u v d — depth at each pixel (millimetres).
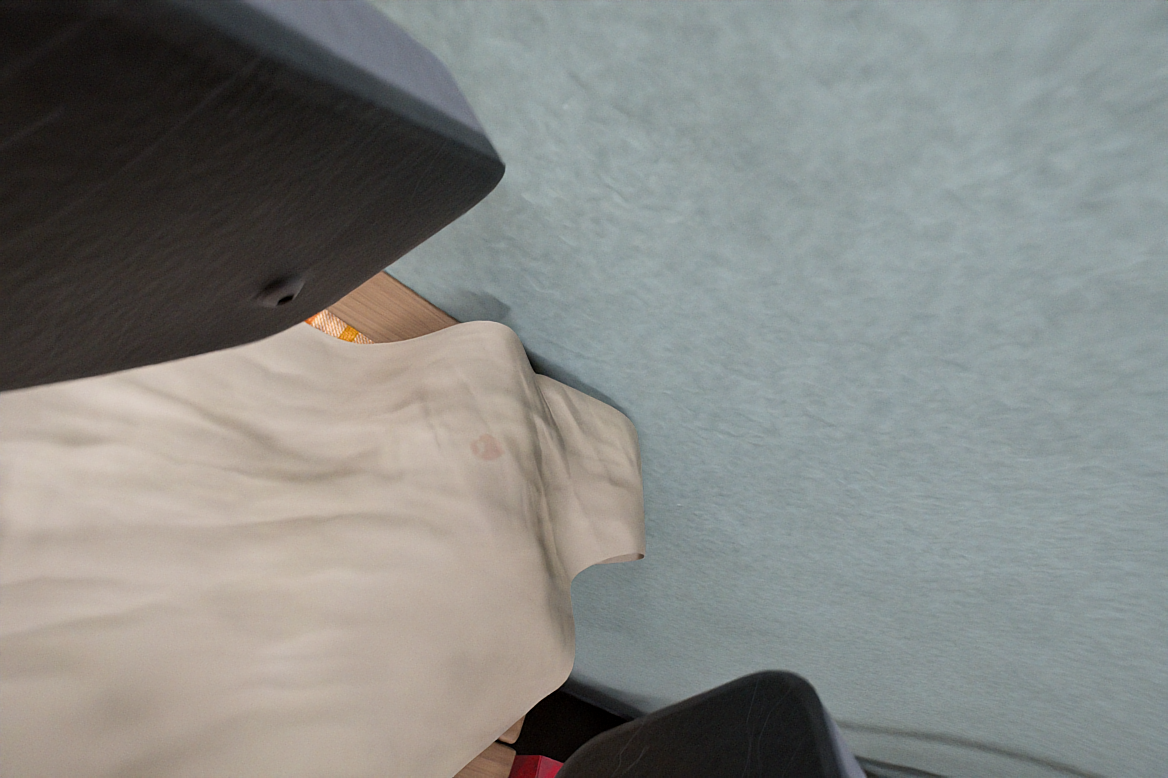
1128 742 452
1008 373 205
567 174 193
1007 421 224
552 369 287
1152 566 271
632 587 531
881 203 169
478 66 172
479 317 270
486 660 180
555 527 228
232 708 145
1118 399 200
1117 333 180
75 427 177
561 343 268
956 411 228
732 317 223
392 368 224
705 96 159
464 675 174
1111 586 294
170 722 142
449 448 192
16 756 135
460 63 173
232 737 142
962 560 318
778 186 174
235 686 148
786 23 139
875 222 174
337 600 162
